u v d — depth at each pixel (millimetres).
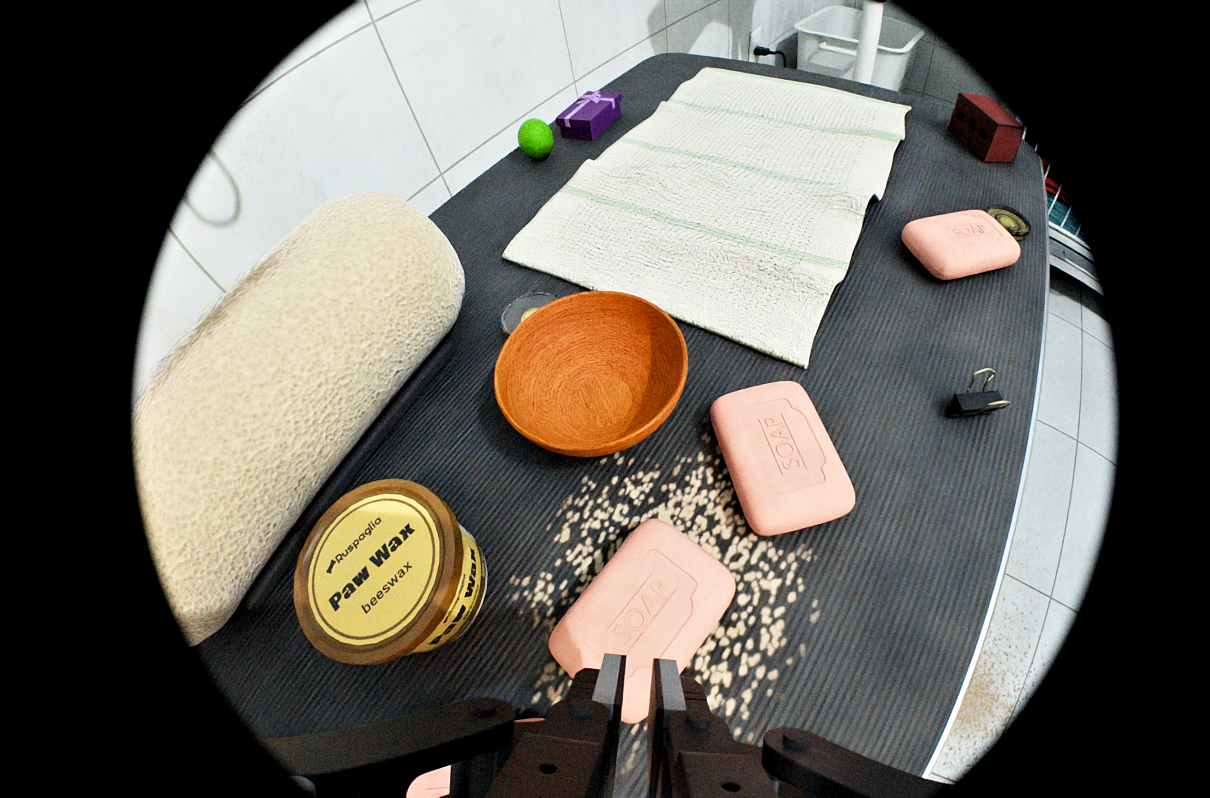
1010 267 327
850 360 299
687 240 365
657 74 590
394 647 182
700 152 453
